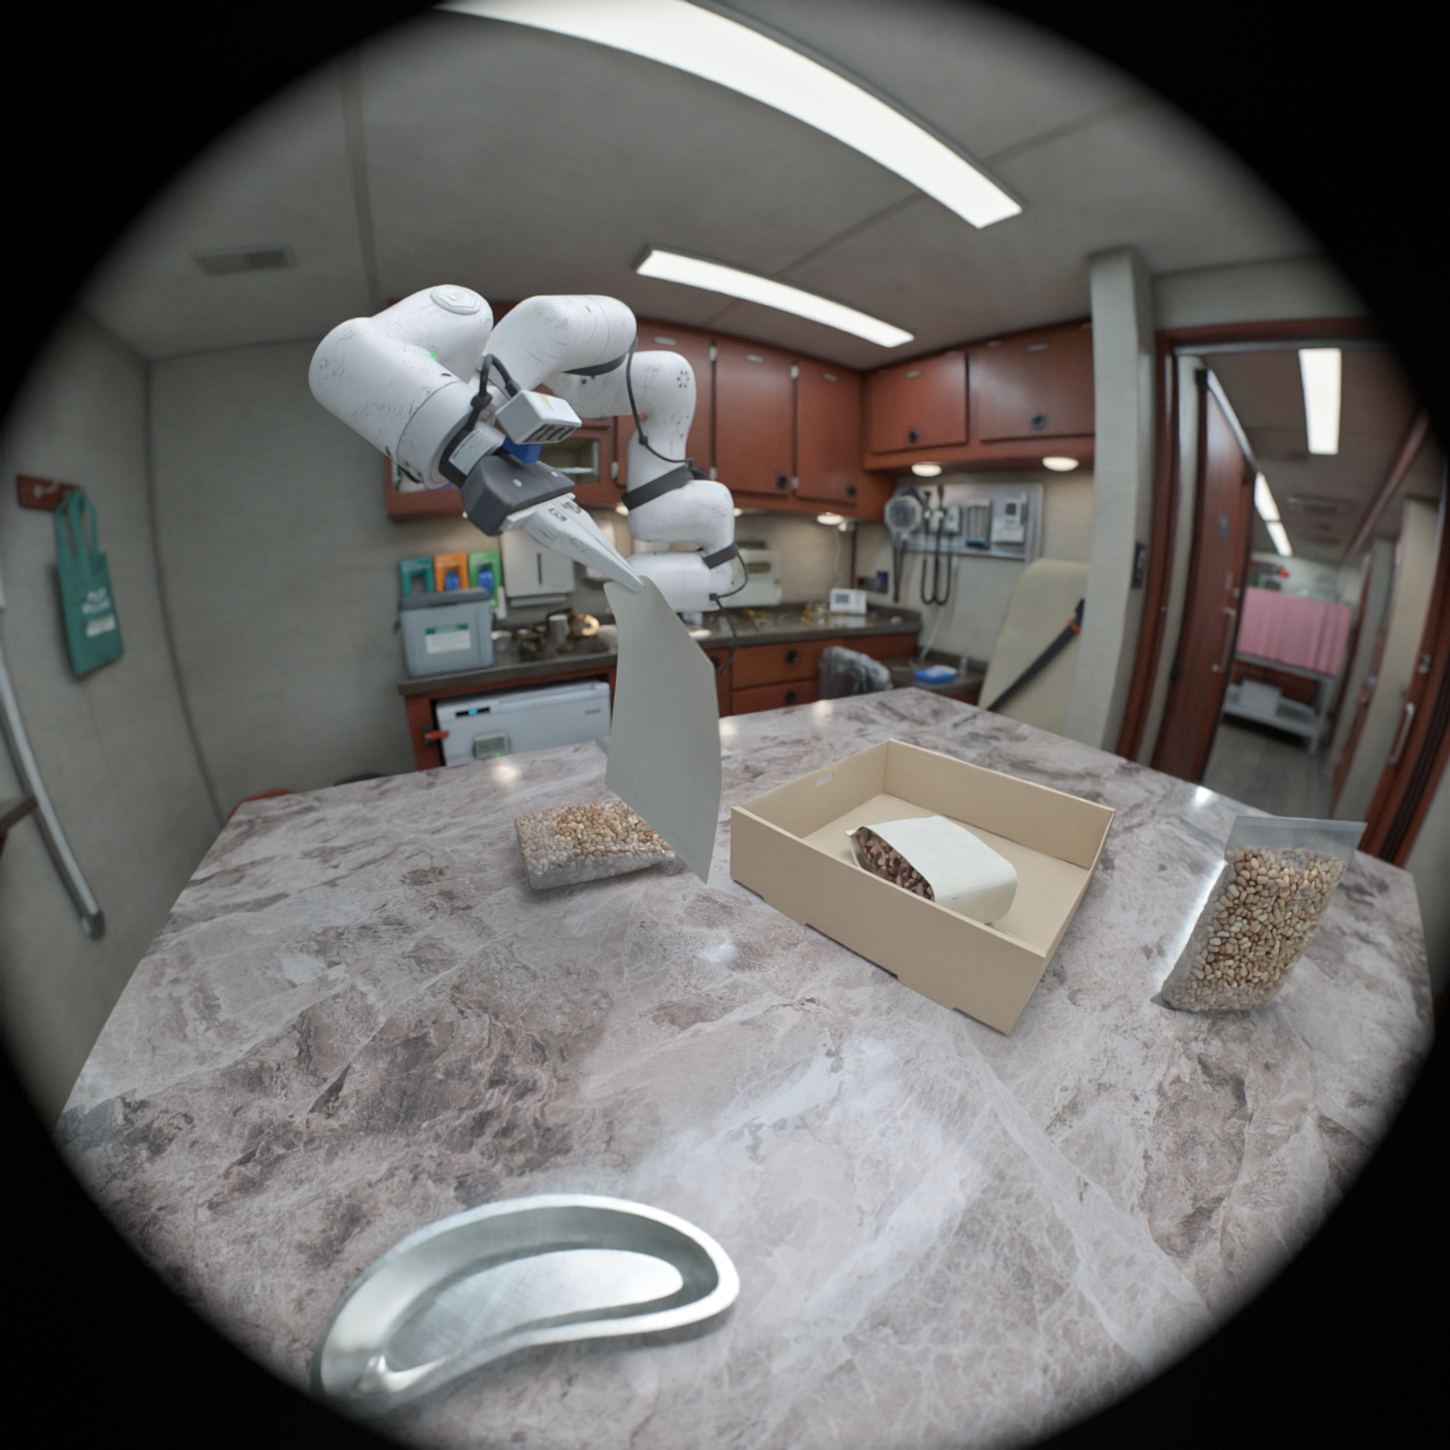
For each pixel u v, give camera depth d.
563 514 0.331
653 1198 0.224
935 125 0.582
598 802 0.597
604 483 1.764
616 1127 0.267
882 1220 0.205
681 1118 0.276
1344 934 0.317
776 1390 0.126
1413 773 0.598
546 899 0.491
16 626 0.579
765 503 2.116
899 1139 0.253
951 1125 0.257
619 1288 0.172
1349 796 1.778
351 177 0.612
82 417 0.718
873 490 2.385
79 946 0.661
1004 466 1.825
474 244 0.994
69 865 0.677
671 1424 0.111
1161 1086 0.245
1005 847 0.557
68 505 0.717
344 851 0.544
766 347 1.880
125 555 1.030
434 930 0.432
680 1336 0.151
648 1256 0.190
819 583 2.776
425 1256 0.160
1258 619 3.303
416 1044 0.309
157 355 0.968
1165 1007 0.309
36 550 0.628
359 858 0.533
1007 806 0.565
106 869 0.835
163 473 1.152
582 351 0.447
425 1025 0.328
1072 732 1.332
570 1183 0.228
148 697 1.171
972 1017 0.340
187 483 1.216
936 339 1.668
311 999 0.328
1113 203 0.657
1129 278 0.823
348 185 0.633
